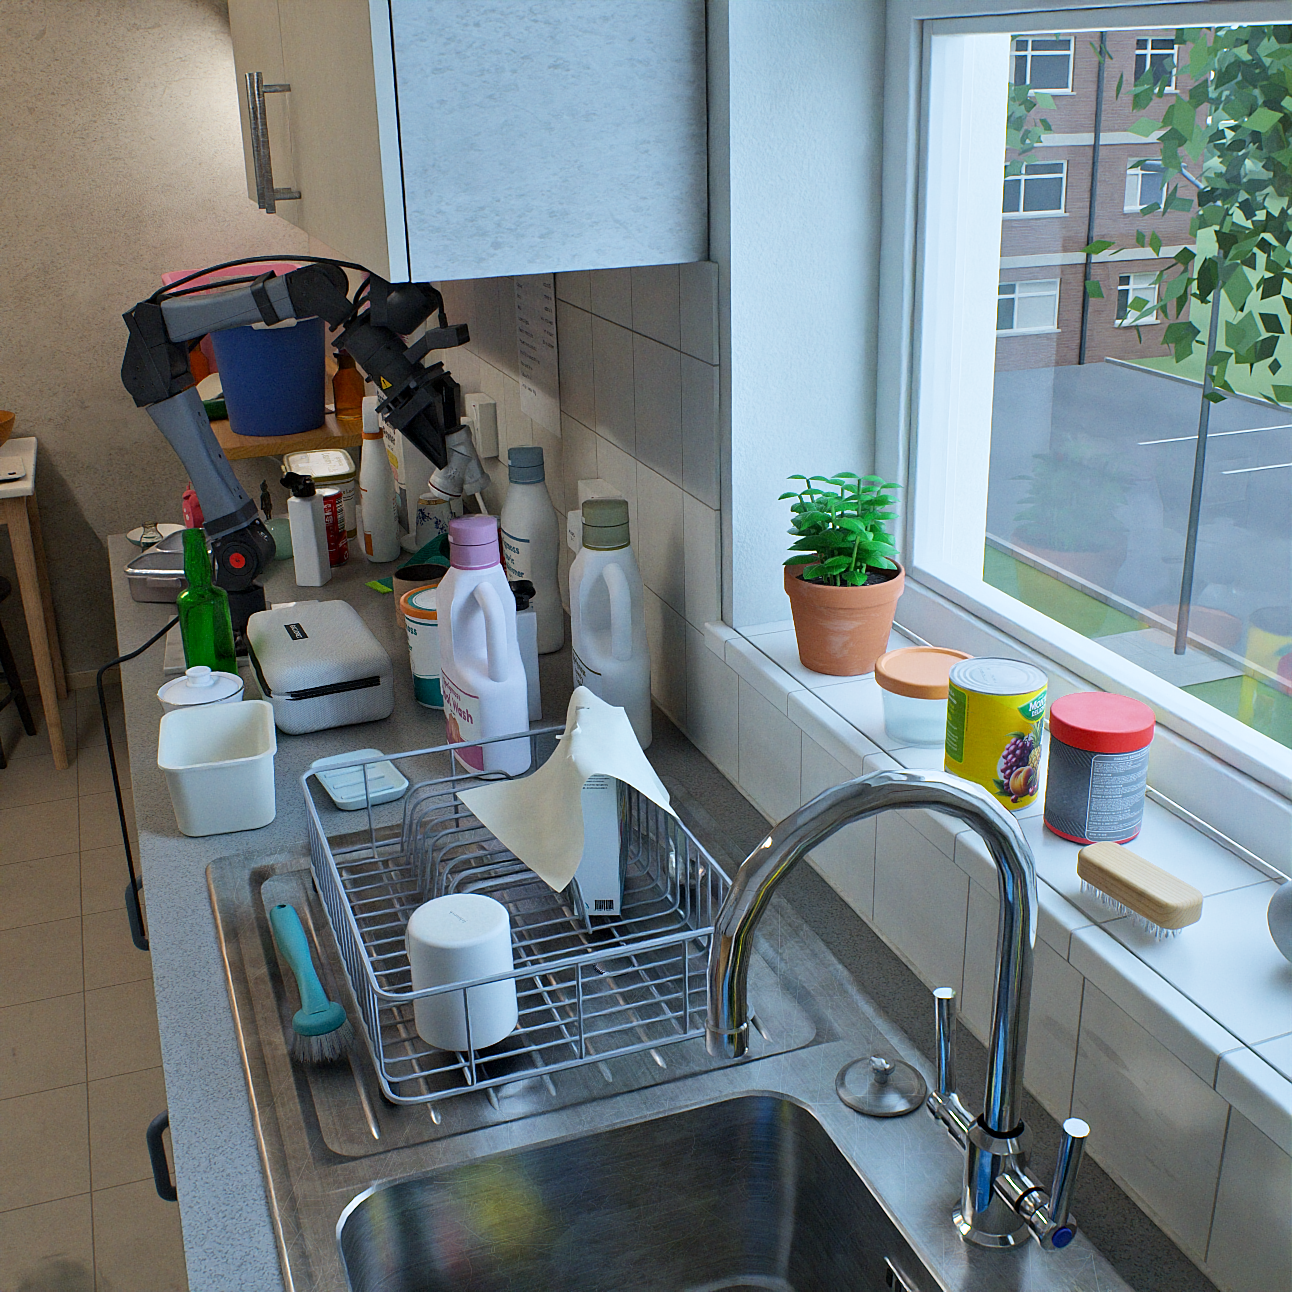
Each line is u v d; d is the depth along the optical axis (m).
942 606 1.472
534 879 1.439
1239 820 1.102
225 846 1.507
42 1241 2.243
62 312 3.979
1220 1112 0.906
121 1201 2.324
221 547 1.986
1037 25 1.206
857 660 1.428
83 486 4.147
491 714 1.599
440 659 1.789
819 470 1.543
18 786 3.727
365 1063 1.175
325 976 1.288
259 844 1.509
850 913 1.358
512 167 1.386
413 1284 1.067
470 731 1.618
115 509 4.198
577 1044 1.192
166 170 3.951
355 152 1.458
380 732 1.759
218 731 1.634
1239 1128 0.891
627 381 1.750
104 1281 2.165
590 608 1.660
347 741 1.738
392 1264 1.054
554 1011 1.204
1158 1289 0.927
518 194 1.396
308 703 1.735
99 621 4.286
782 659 1.483
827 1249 1.094
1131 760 1.088
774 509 1.540
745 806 1.560
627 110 1.404
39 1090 2.588
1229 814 1.112
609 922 1.328
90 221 3.928
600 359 1.833
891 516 1.409
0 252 3.877
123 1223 2.278
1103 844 1.048
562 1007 1.240
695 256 1.475
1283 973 0.952
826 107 1.416
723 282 1.460
